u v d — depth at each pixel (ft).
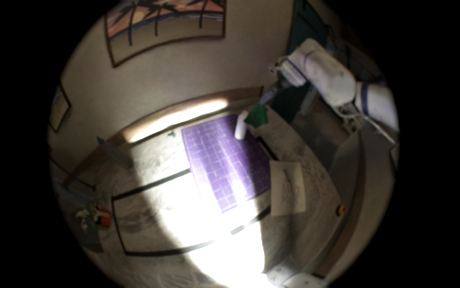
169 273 0.521
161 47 0.968
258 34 1.319
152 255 0.693
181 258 0.795
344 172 2.460
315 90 5.220
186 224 1.181
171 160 1.808
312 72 0.441
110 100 1.027
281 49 1.783
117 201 1.129
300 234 0.966
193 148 1.968
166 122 2.204
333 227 0.781
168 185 1.527
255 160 1.851
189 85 1.867
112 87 0.901
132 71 0.987
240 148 1.997
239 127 1.836
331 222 0.885
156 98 1.691
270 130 2.330
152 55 0.998
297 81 0.727
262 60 1.996
